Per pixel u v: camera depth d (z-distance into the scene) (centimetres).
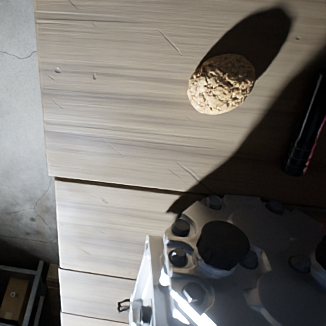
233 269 17.6
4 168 144.8
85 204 27.5
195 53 16.1
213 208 22.5
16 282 209.8
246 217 20.8
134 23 15.5
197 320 16.4
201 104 16.9
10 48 99.3
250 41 15.1
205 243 16.8
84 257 35.0
